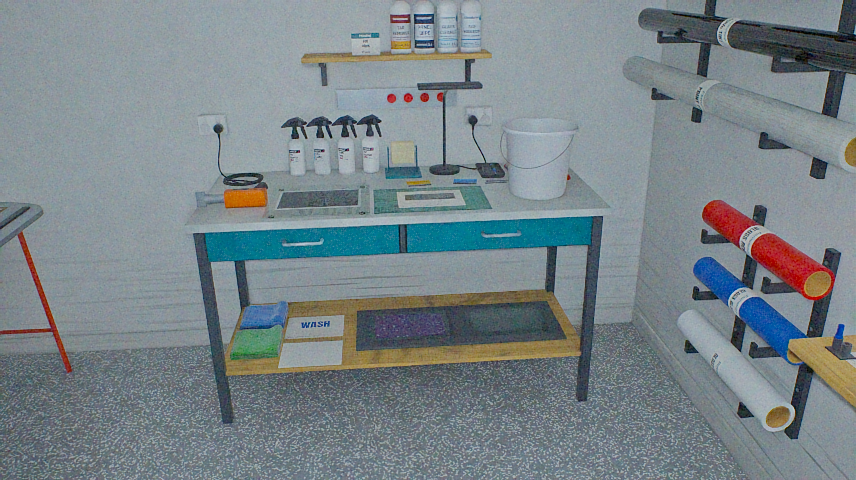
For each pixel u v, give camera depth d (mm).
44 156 3044
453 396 3011
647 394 3001
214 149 3099
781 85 2203
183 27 2892
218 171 3139
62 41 2870
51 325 3106
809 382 2115
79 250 3223
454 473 2548
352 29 2954
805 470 2163
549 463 2591
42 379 3176
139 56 2920
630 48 3086
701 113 2753
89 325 3373
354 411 2918
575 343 2951
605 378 3125
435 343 2946
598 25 3036
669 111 3057
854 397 1431
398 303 3332
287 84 3019
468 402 2968
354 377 3164
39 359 3344
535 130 2812
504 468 2569
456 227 2593
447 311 3221
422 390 3058
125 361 3319
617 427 2788
